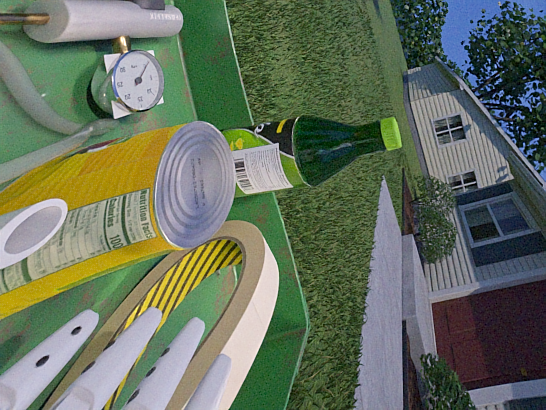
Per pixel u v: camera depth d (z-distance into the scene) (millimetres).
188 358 123
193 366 161
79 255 146
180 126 182
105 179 155
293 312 296
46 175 167
